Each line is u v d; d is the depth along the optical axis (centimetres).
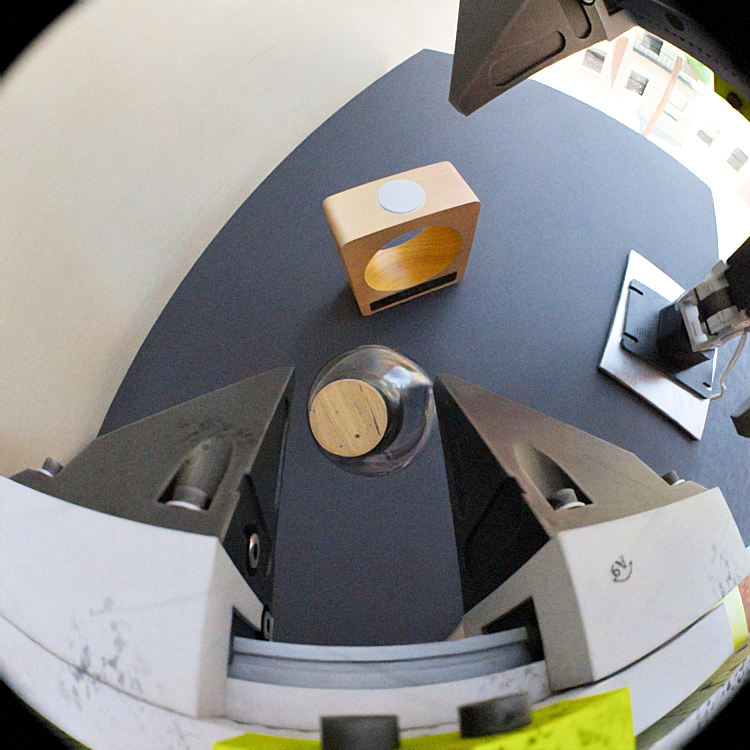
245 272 52.5
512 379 44.7
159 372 50.1
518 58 5.6
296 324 49.4
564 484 5.1
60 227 32.4
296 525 43.0
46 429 44.0
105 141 30.9
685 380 39.5
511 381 44.7
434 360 46.3
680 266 45.9
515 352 45.5
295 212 54.4
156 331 52.0
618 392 42.7
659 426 40.7
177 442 5.2
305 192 55.3
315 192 55.1
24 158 19.7
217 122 47.1
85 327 46.0
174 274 60.8
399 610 39.1
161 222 50.8
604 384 43.2
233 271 52.8
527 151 54.0
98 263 42.8
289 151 68.6
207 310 51.7
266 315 50.2
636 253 46.0
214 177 55.5
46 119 19.0
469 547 6.5
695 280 45.0
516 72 6.0
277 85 51.7
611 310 45.5
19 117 14.4
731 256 21.9
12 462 36.5
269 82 49.5
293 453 45.3
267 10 34.2
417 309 48.2
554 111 57.1
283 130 62.4
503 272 48.4
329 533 42.4
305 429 45.8
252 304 50.9
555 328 45.7
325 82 61.3
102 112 26.8
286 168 57.5
